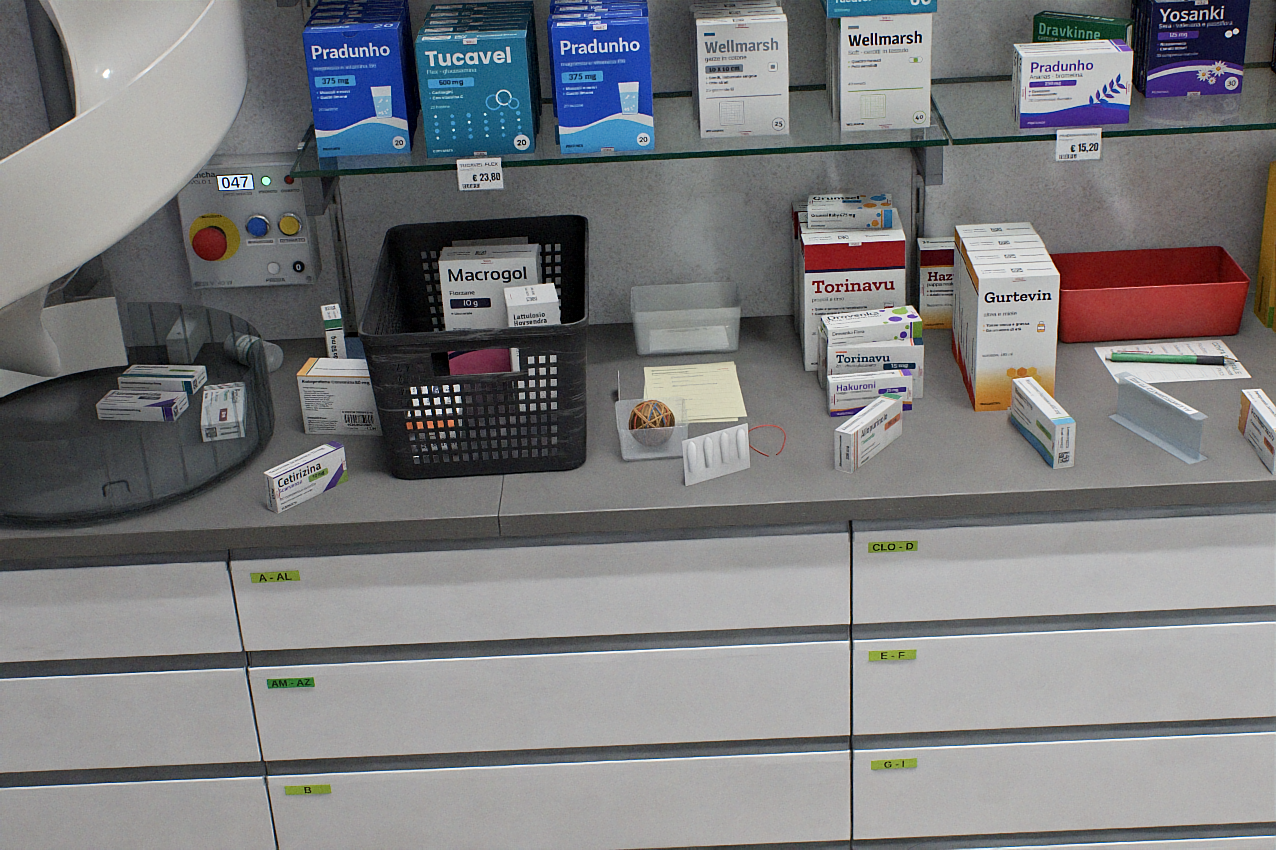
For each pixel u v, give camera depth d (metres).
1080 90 1.911
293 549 1.864
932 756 1.963
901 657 1.906
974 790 1.982
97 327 2.120
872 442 1.885
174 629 1.888
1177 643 1.902
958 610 1.883
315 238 2.187
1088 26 1.976
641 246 2.212
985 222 2.201
